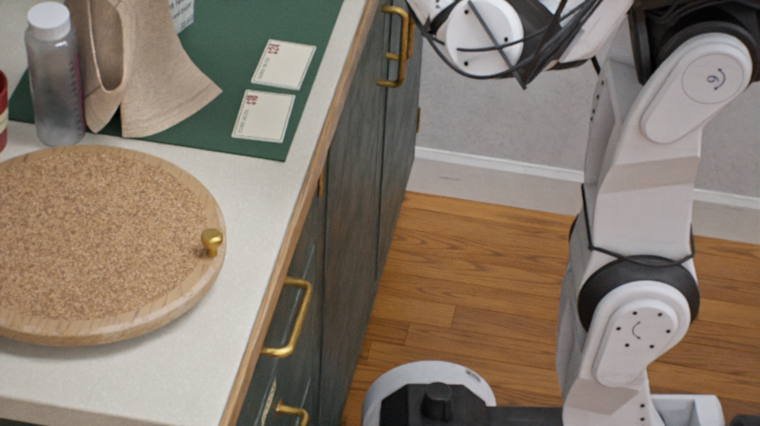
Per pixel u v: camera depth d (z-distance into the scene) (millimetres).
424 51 3247
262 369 2058
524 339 3149
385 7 2565
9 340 1858
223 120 2133
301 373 2354
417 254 3296
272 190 2049
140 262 1899
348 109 2384
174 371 1837
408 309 3190
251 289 1930
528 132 3313
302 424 2192
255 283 1937
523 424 2767
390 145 2895
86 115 2075
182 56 2174
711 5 2044
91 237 1924
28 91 2156
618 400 2364
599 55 3188
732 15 2039
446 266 3276
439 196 3417
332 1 2321
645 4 2005
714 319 3207
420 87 3295
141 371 1835
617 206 2196
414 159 3379
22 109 2131
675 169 2142
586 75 3218
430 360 3101
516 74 1748
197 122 2128
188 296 1868
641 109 2072
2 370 1827
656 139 2087
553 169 3346
